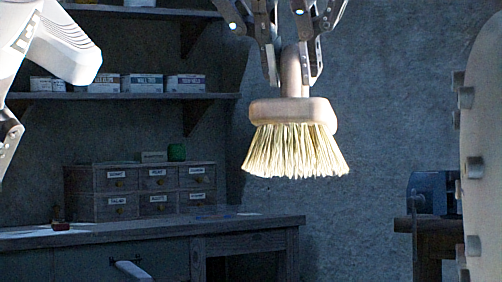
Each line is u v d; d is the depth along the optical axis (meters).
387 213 4.734
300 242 5.114
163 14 4.932
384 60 4.692
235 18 1.016
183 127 5.284
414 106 4.595
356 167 4.842
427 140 4.558
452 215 3.600
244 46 5.296
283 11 5.097
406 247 4.672
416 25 4.561
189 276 4.652
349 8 4.812
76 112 4.956
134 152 5.037
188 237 4.647
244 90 5.315
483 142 0.314
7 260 4.163
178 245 4.611
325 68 4.934
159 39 5.198
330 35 4.901
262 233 4.868
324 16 0.996
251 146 1.027
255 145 1.010
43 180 4.873
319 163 1.006
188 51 5.223
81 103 4.969
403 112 4.638
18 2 0.677
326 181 4.974
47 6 0.752
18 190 4.805
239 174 5.378
